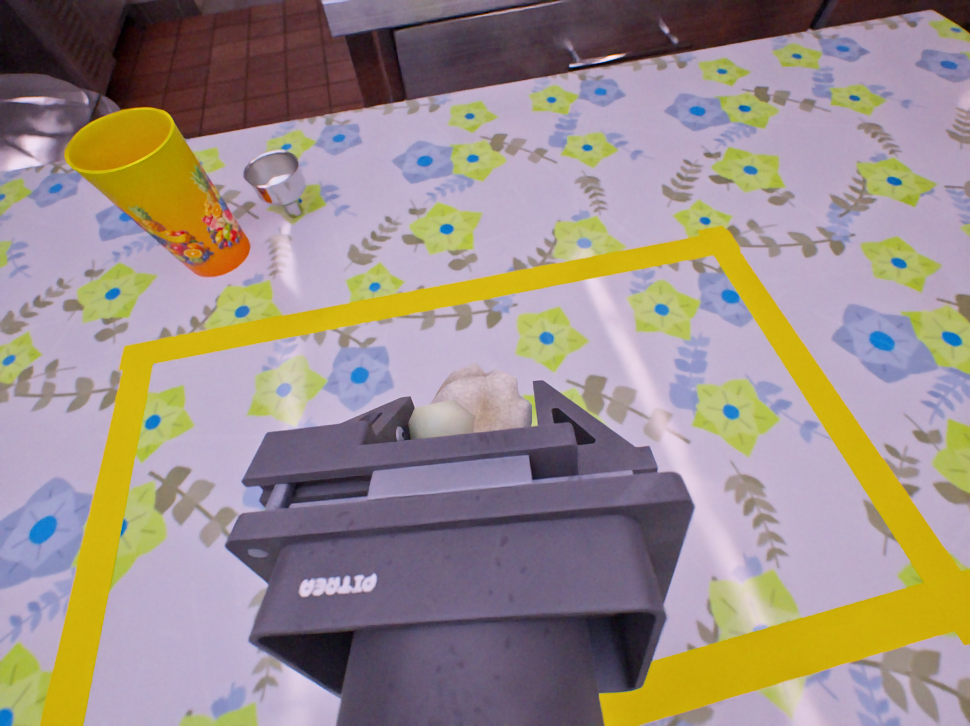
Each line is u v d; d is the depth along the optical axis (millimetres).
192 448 330
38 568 293
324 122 528
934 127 469
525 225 427
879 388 326
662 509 86
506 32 594
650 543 96
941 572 266
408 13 542
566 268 398
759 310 365
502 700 71
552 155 477
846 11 687
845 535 279
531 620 82
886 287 371
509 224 429
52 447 336
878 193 425
